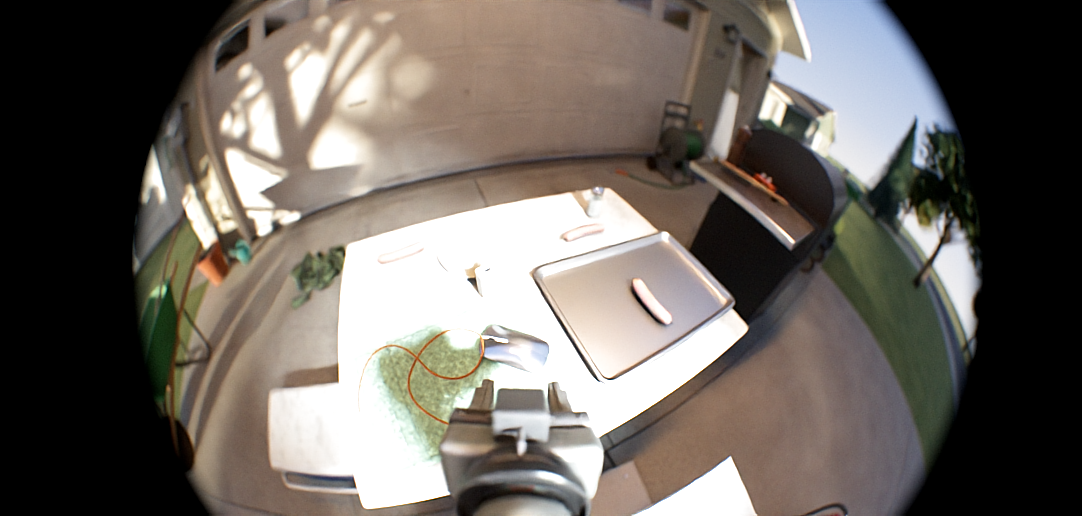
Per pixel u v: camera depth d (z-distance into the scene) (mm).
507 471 95
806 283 1747
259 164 1082
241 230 1182
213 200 789
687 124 2504
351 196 1836
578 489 98
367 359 363
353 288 462
